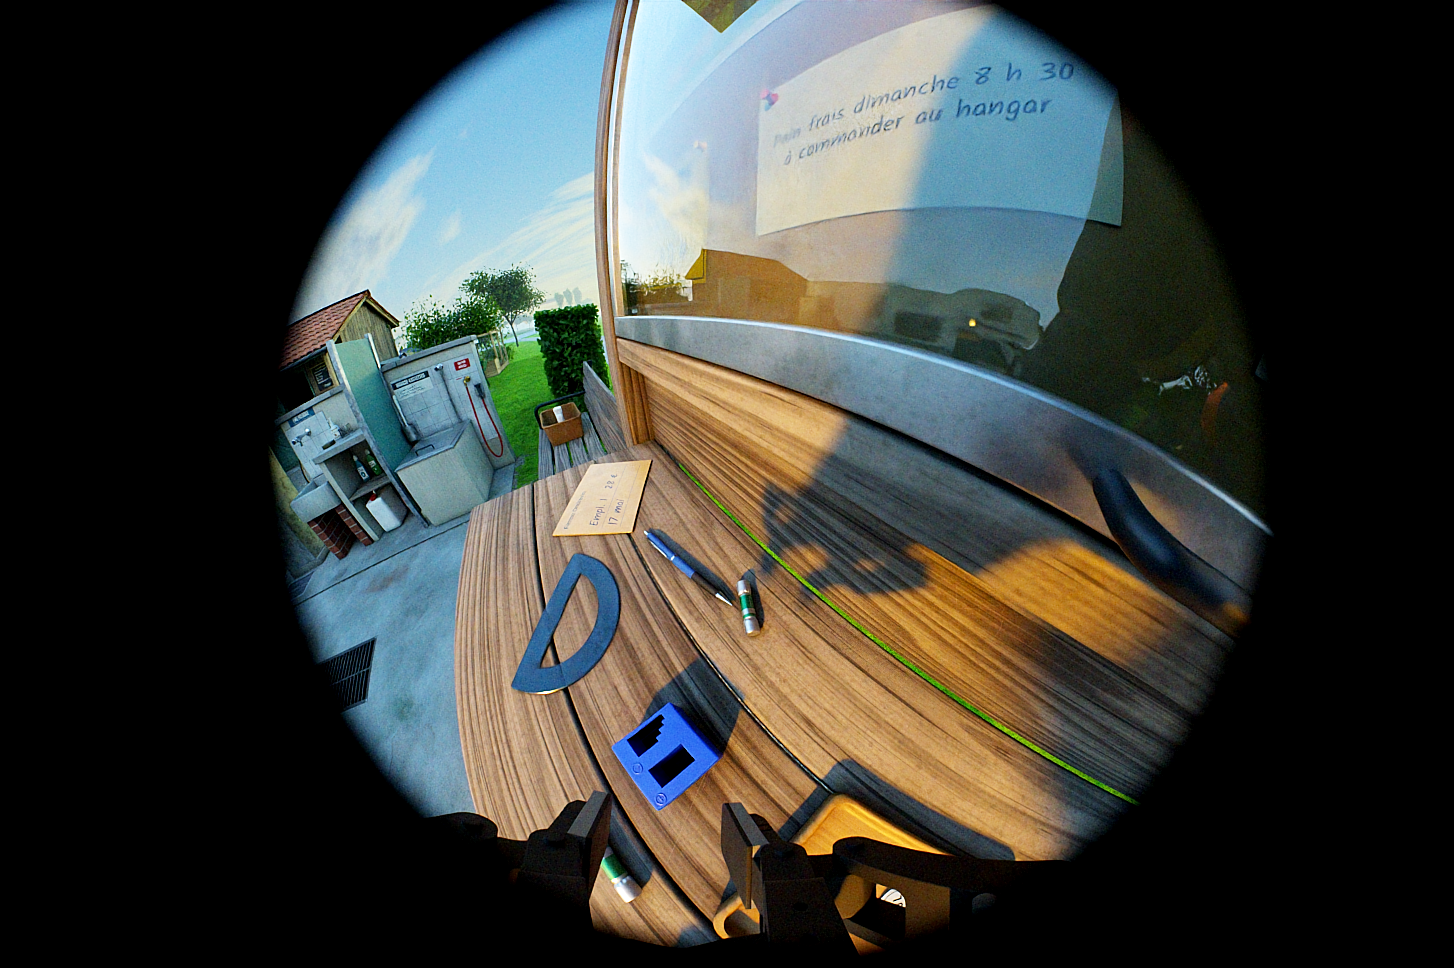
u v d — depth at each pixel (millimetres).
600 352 1890
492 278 12821
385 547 718
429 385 1024
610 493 333
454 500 1109
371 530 675
